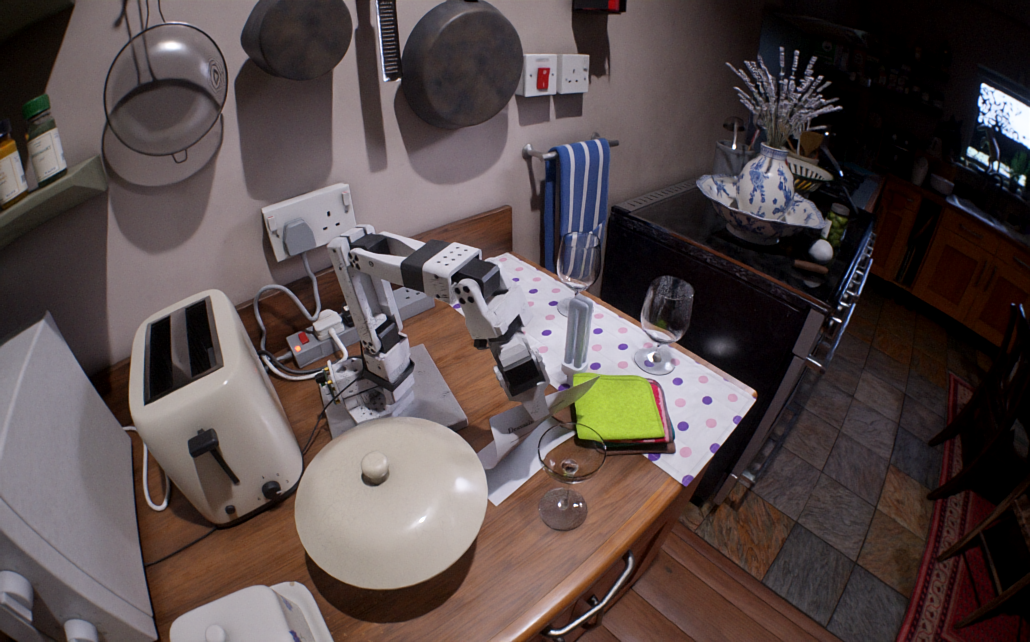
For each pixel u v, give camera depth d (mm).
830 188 1559
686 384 623
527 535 435
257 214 572
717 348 1052
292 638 270
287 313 664
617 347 696
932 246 2054
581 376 584
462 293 354
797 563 1136
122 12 285
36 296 342
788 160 1359
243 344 420
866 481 1356
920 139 2183
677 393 608
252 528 413
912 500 1230
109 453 379
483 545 425
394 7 492
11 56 180
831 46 1735
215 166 492
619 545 423
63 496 231
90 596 193
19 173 224
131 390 333
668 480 489
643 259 1136
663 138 1213
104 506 306
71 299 392
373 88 604
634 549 622
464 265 368
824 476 1411
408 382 544
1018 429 884
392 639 332
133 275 460
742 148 1268
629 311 1256
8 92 202
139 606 264
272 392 488
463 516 341
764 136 1790
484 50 610
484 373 648
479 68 628
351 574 295
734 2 1142
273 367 618
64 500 230
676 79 1122
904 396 1721
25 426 208
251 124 502
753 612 1025
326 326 653
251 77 467
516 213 953
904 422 1578
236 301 605
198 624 252
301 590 349
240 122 489
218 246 547
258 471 406
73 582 180
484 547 423
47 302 360
